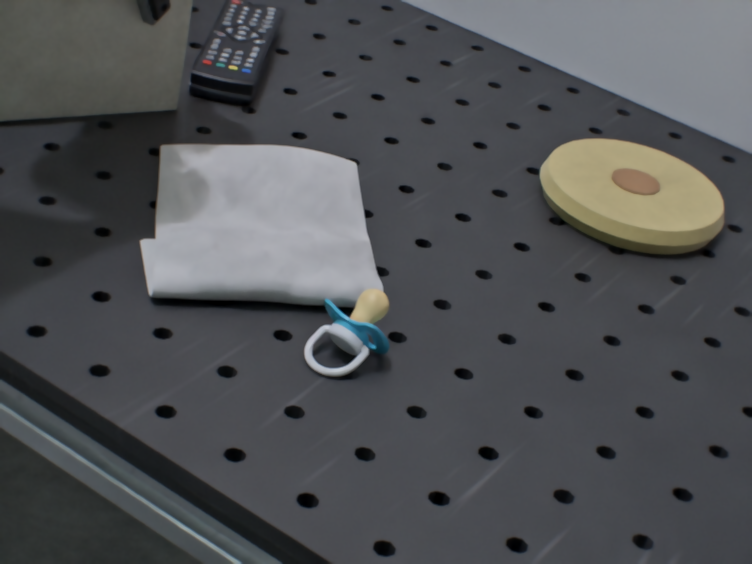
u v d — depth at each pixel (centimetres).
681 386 92.1
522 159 114.3
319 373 86.4
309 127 112.4
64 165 101.1
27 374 82.3
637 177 110.1
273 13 123.9
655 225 104.8
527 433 85.2
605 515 80.3
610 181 109.1
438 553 75.4
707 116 123.7
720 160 120.6
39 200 97.2
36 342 84.1
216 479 77.1
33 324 85.4
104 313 87.6
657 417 88.8
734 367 95.0
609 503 81.2
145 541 173.4
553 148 116.9
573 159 111.4
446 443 83.1
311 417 82.8
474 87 123.9
